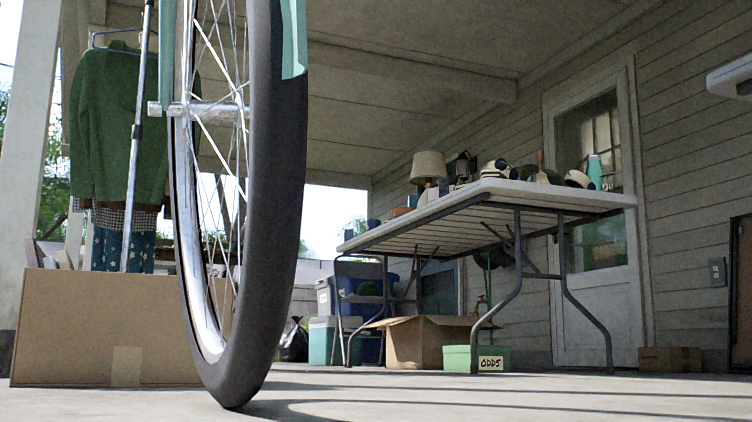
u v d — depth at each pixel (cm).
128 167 296.5
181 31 97.4
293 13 45.6
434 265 691.1
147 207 330.8
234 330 57.3
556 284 503.1
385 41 515.0
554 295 503.8
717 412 75.1
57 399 82.8
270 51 46.6
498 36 504.8
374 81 589.6
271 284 51.0
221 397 67.5
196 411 67.4
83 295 117.3
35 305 114.3
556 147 520.1
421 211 305.0
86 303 117.2
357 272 482.7
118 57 300.2
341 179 876.3
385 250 401.8
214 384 67.8
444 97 623.6
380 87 602.5
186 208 99.4
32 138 167.6
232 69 568.7
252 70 47.9
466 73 565.1
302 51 42.5
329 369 329.6
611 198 276.1
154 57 290.7
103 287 118.8
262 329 53.6
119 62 300.8
